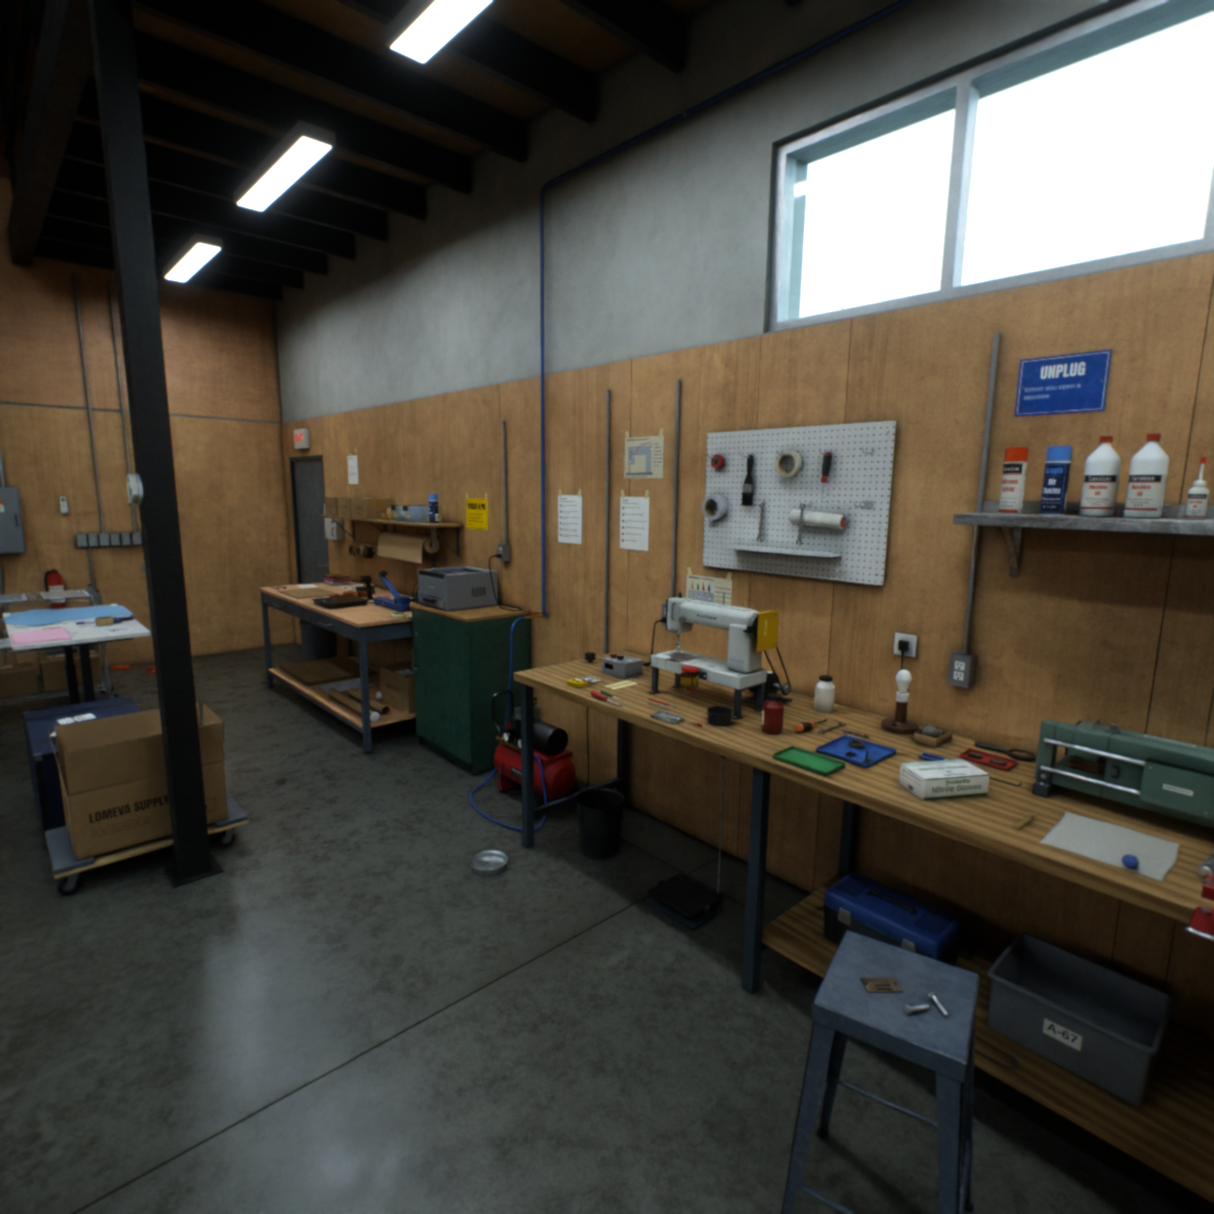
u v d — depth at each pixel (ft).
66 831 10.683
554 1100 6.642
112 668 21.757
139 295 8.981
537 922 9.370
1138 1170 6.024
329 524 21.563
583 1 8.921
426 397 16.839
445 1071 6.957
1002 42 7.281
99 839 10.001
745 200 9.761
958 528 8.081
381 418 18.738
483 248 14.516
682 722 8.629
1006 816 6.211
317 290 21.088
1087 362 6.993
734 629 8.806
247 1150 6.103
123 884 10.138
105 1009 7.721
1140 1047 5.797
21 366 19.715
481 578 14.808
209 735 10.764
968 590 8.013
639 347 11.548
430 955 8.681
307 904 9.709
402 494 18.303
